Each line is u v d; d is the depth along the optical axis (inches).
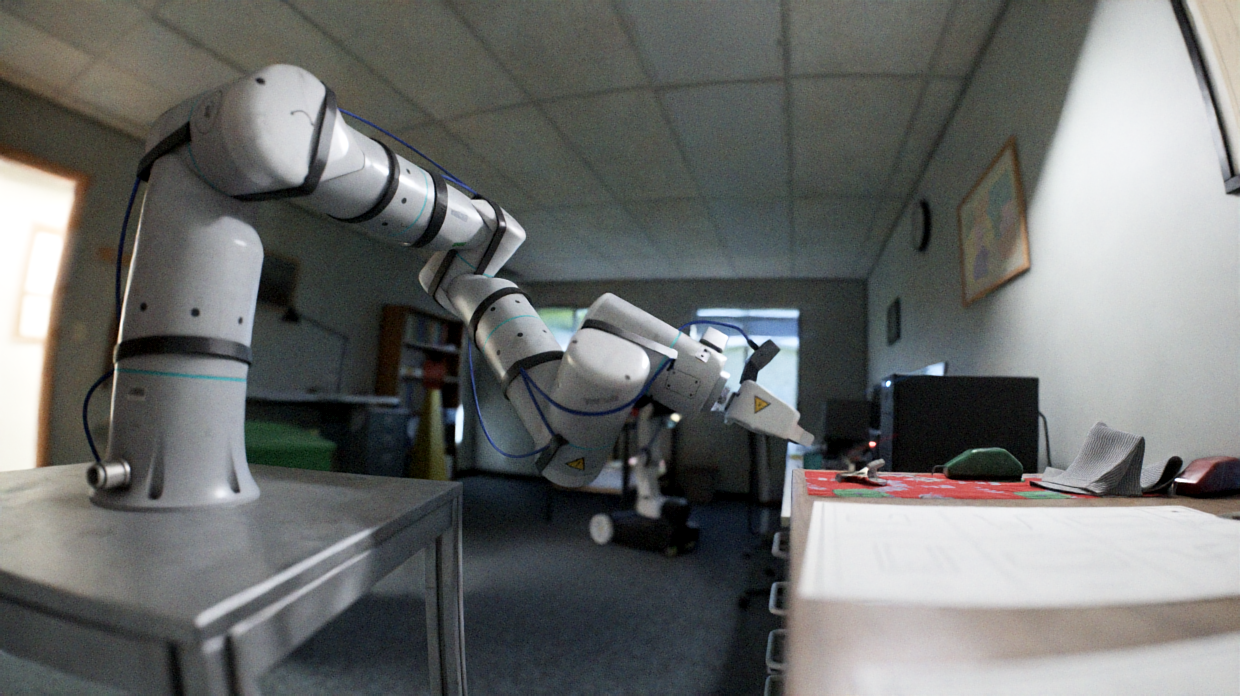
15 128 45.58
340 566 11.63
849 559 12.05
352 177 16.96
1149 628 6.66
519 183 115.59
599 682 58.01
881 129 86.65
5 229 65.83
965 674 6.09
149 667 5.64
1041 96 46.63
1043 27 43.58
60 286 59.26
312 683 45.49
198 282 12.36
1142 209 31.84
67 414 61.57
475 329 25.86
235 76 61.00
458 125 87.31
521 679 56.38
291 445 58.62
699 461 198.17
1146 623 6.87
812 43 64.88
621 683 58.27
